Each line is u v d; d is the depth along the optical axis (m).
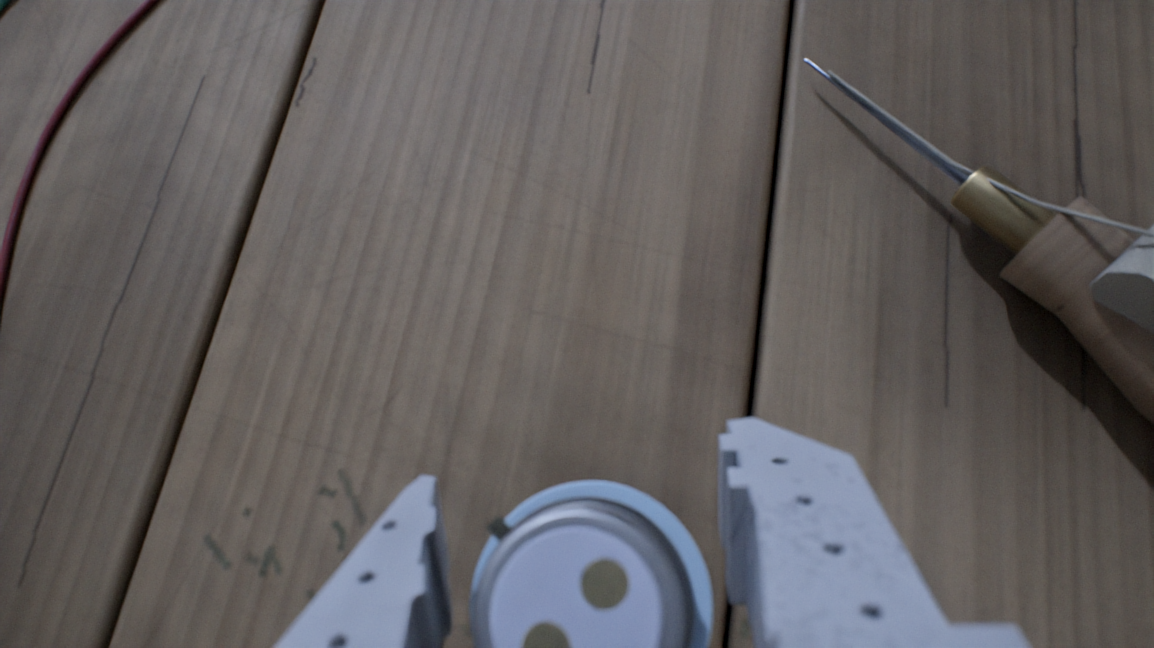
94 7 0.224
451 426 0.180
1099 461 0.170
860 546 0.080
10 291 0.196
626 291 0.189
